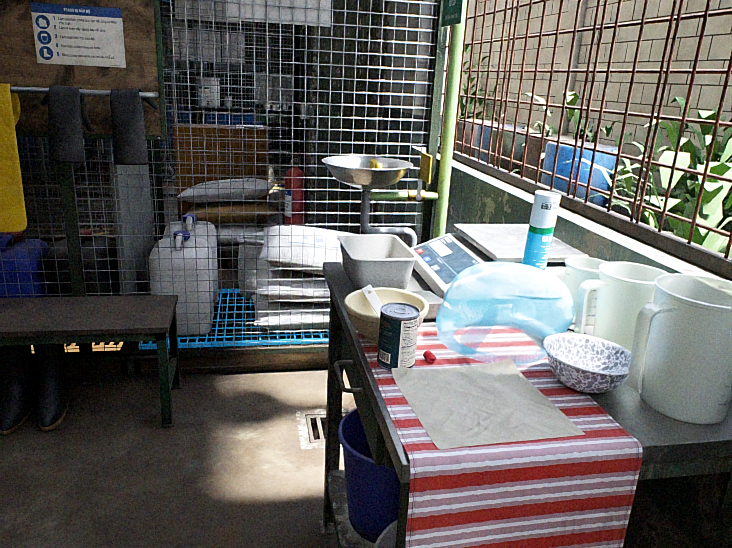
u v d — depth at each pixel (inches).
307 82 143.76
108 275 101.35
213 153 177.35
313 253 105.23
